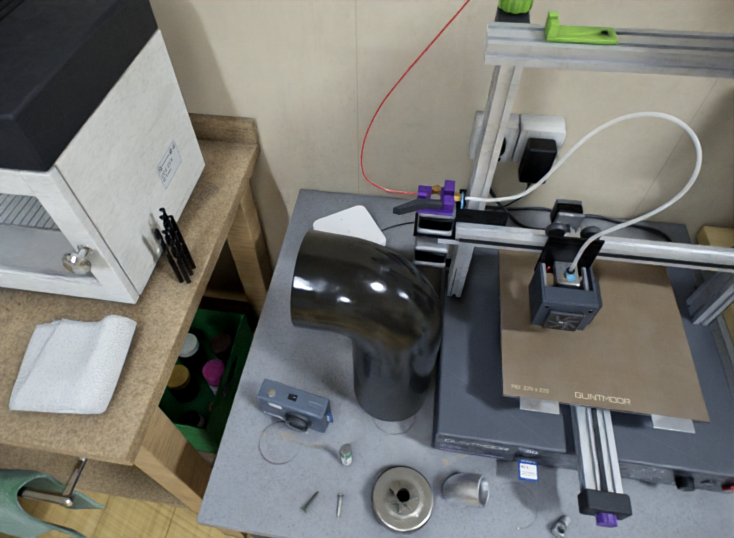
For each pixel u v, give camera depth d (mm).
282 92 861
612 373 618
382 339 532
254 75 843
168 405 1211
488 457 684
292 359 784
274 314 837
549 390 607
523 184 935
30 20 572
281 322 827
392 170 960
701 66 433
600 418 620
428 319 543
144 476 1116
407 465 681
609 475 579
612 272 711
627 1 661
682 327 653
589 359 630
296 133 927
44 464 1139
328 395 746
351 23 745
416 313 529
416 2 706
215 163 910
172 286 743
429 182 969
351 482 670
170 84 737
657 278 702
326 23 751
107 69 589
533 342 647
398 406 671
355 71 807
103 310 721
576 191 928
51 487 750
